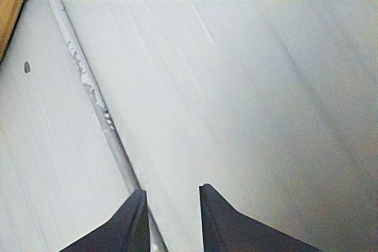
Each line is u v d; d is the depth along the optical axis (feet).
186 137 0.947
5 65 1.322
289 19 0.809
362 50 0.737
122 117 1.053
